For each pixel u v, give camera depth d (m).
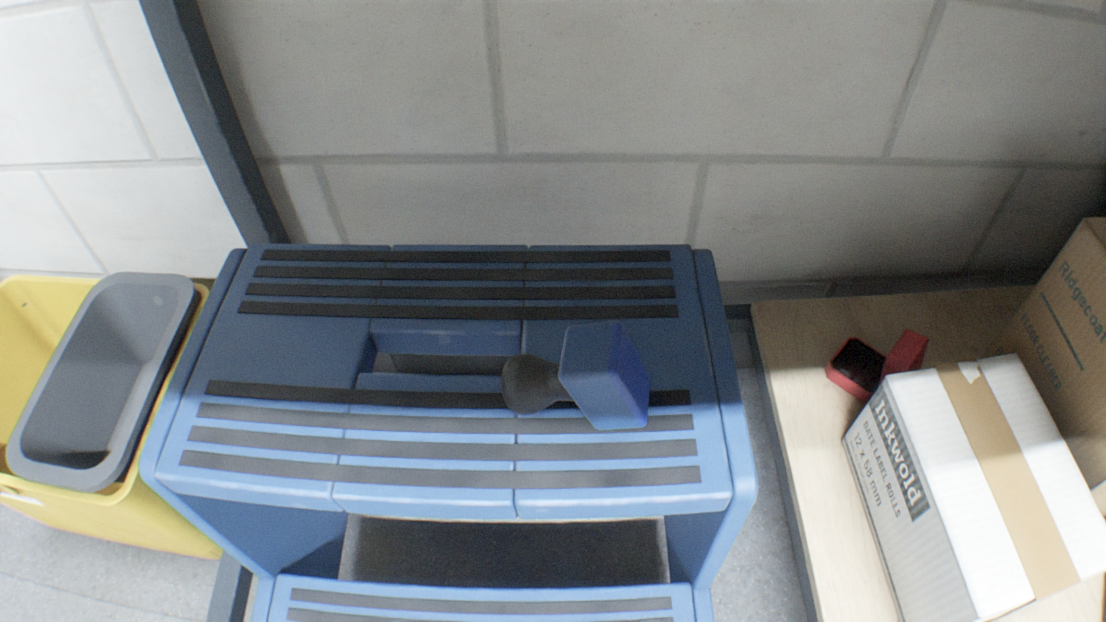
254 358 0.370
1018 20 0.524
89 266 0.651
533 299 0.432
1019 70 0.565
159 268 0.664
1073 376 0.472
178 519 0.508
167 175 0.566
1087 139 0.638
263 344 0.379
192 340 0.372
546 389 0.343
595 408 0.335
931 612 0.406
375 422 0.347
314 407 0.350
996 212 0.712
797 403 0.626
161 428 0.320
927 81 0.569
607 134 0.587
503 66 0.526
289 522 0.471
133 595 0.538
